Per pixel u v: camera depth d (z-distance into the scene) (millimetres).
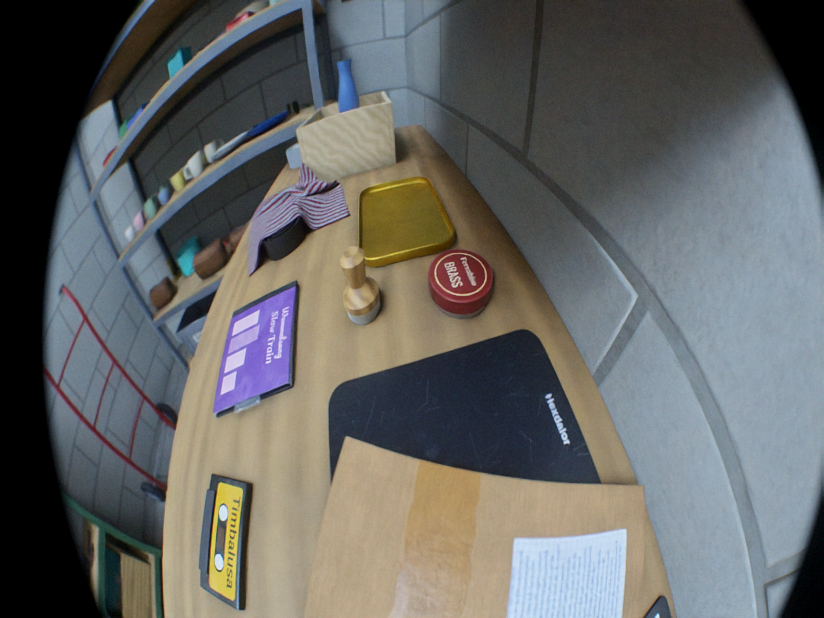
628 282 170
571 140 193
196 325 939
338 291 298
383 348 251
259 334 249
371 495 155
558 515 144
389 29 749
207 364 235
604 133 151
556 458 172
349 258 222
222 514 139
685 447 117
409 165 532
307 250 354
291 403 215
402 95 991
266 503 161
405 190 444
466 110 417
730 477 70
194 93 475
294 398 218
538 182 268
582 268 227
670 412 134
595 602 111
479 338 258
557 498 150
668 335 133
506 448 179
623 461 180
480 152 407
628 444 186
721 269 77
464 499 155
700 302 99
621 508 141
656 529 140
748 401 60
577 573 122
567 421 188
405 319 272
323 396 221
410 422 191
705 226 84
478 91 349
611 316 196
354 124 447
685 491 112
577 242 226
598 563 124
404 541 139
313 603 113
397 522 145
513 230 358
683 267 110
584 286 229
